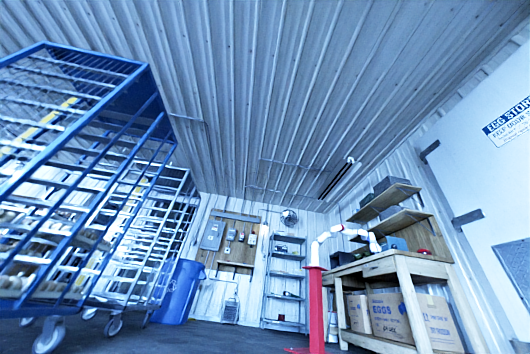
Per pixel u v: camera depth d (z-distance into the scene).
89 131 3.109
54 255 0.820
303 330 3.256
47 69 2.281
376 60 1.803
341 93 2.110
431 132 1.980
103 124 1.277
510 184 1.284
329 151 2.878
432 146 1.926
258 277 3.631
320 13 1.567
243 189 4.147
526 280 1.131
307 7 1.547
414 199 2.056
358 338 1.884
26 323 1.269
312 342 1.714
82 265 0.965
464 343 1.473
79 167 1.064
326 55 1.818
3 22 1.904
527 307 1.106
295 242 4.036
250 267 3.512
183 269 2.494
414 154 2.287
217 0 1.576
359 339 1.867
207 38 1.815
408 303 1.395
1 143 0.733
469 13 1.467
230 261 3.681
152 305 1.786
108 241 1.141
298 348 1.786
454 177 1.661
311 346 1.705
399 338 1.543
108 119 1.614
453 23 1.525
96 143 1.598
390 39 1.658
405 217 2.000
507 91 1.396
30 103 0.867
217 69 2.048
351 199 3.617
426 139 2.026
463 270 1.573
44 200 1.267
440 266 1.606
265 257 3.799
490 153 1.430
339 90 2.085
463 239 1.586
